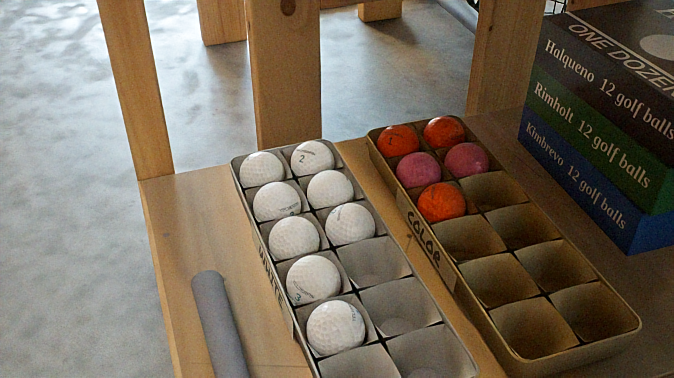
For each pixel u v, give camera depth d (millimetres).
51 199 960
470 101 1050
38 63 1285
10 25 1420
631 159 554
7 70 1263
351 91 1203
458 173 628
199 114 1141
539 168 683
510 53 991
